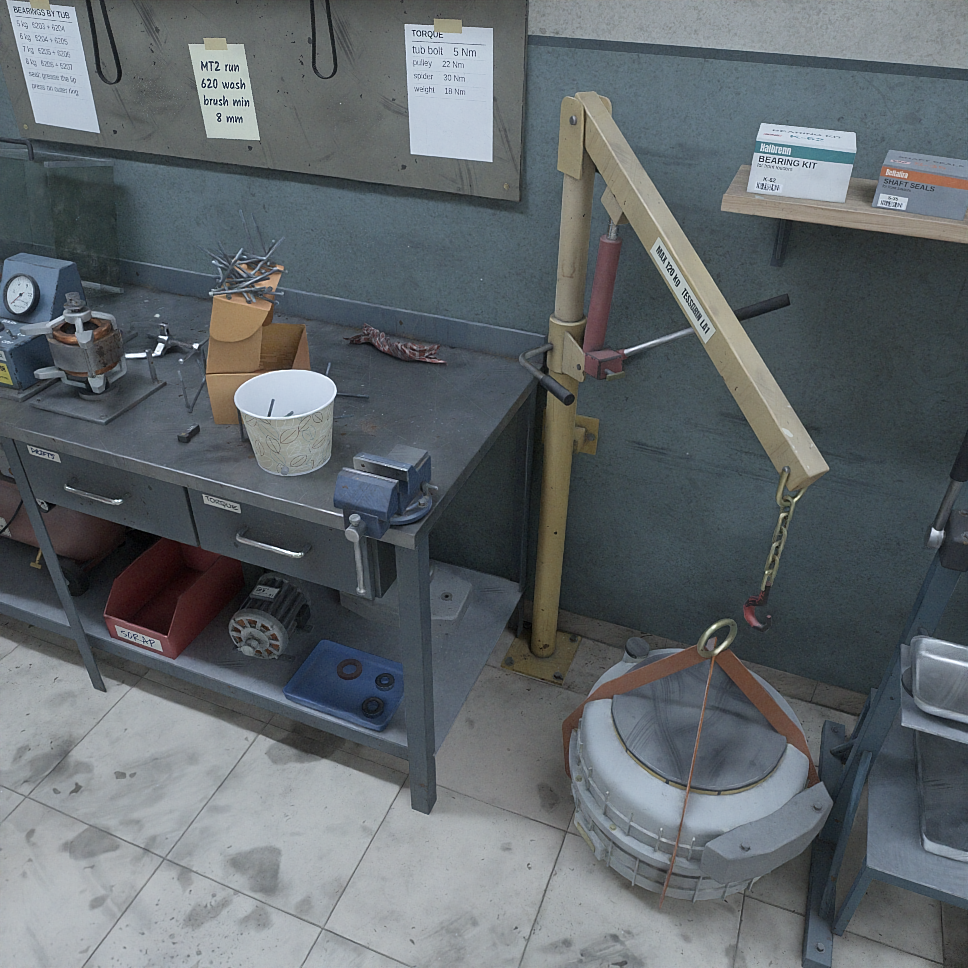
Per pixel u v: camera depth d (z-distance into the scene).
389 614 2.136
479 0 1.574
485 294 1.925
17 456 1.767
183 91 1.914
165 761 2.029
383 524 1.350
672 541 2.103
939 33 1.353
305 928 1.704
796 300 1.671
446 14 1.610
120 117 2.017
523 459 2.083
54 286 1.778
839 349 1.691
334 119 1.814
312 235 2.013
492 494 2.241
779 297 1.561
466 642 2.123
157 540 2.433
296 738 2.093
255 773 2.007
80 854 1.825
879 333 1.645
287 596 2.056
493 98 1.663
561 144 1.567
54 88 2.042
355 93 1.764
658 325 1.809
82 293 1.848
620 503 2.100
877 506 1.844
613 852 1.709
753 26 1.446
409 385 1.836
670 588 2.187
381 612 2.141
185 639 2.077
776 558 1.370
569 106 1.513
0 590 2.245
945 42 1.356
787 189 1.391
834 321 1.665
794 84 1.470
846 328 1.663
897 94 1.420
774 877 1.813
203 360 1.748
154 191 2.118
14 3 1.953
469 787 1.987
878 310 1.622
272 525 1.562
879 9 1.366
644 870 1.670
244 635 2.010
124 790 1.959
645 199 1.417
